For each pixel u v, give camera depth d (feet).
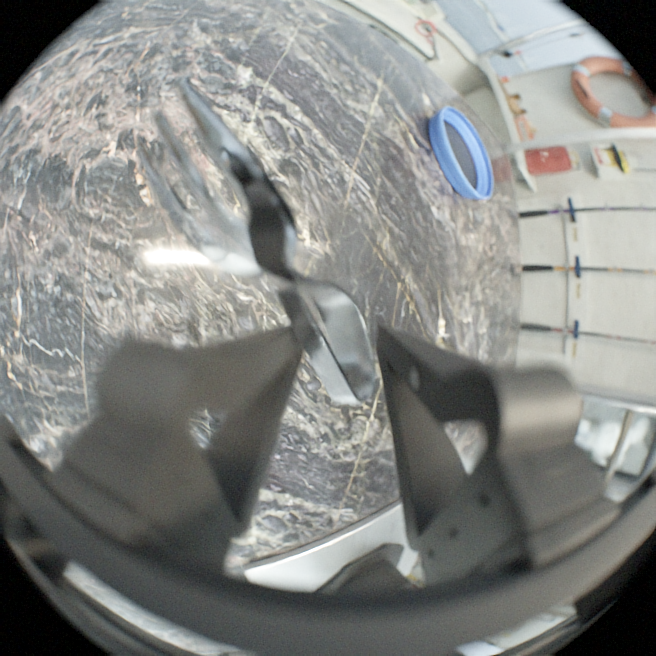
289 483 0.754
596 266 2.116
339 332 0.327
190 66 0.412
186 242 0.535
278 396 0.246
